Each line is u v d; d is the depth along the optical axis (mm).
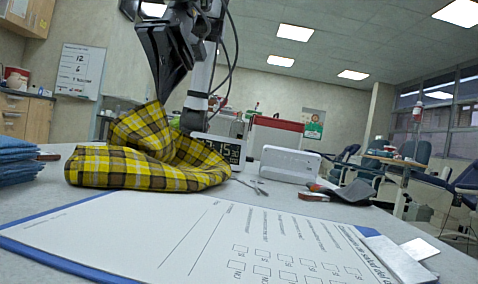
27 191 244
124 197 280
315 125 7823
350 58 5436
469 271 234
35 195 239
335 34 4456
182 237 207
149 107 440
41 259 138
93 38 2940
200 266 168
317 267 196
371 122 6652
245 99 7828
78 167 292
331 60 5800
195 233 220
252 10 4177
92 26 2934
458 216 2770
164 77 443
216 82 7822
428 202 2791
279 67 7113
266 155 655
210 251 192
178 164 528
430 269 199
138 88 4016
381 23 3730
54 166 368
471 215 2602
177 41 453
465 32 3319
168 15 450
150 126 426
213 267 169
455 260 263
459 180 3128
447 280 208
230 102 7838
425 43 3986
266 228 266
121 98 3068
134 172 316
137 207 257
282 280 168
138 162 333
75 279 132
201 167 499
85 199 252
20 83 2417
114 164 311
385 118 6632
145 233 201
